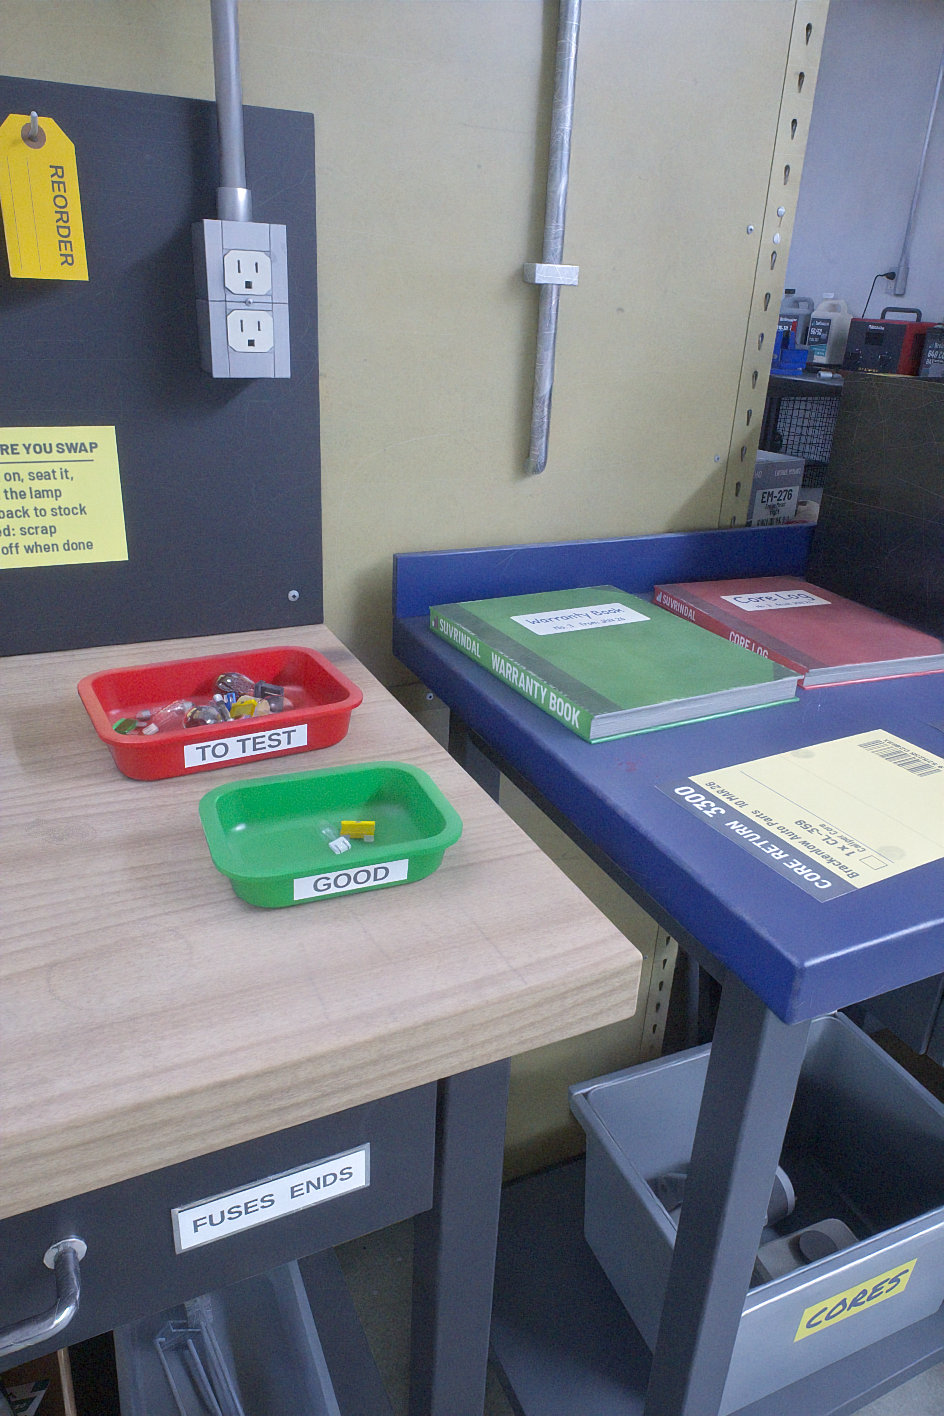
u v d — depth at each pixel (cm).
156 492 77.4
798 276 460.8
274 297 70.6
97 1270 43.9
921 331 381.3
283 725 62.1
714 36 86.0
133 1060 39.0
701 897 53.1
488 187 82.6
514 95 80.6
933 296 397.5
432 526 92.5
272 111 70.6
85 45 67.0
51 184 63.6
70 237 65.2
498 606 88.2
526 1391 101.7
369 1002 42.7
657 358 96.0
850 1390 103.4
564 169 82.6
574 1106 109.8
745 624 88.1
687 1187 65.8
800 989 47.2
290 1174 46.5
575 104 83.0
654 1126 117.9
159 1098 37.5
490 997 43.5
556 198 83.4
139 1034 40.3
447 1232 56.4
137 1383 89.5
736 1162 60.5
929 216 394.2
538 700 73.1
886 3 398.6
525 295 87.7
